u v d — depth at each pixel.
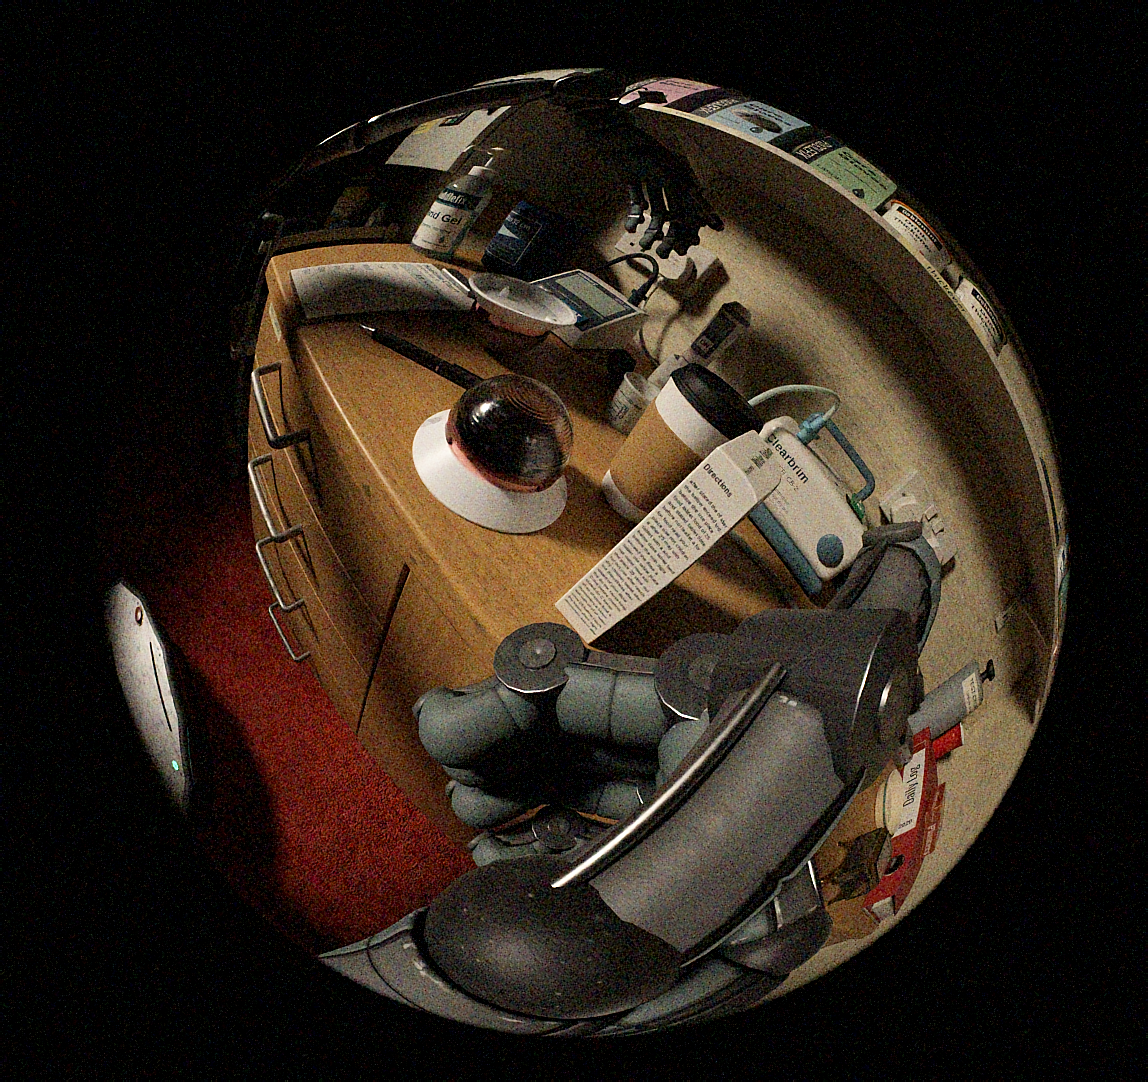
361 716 0.536
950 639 0.424
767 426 0.357
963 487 0.353
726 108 0.142
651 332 0.554
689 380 0.207
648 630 0.229
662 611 0.245
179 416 0.730
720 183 0.363
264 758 0.570
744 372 0.506
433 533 0.185
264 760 0.567
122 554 0.377
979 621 0.375
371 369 0.223
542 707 0.068
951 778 0.346
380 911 0.480
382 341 0.241
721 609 0.282
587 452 0.300
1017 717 0.211
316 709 0.739
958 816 0.219
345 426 0.191
